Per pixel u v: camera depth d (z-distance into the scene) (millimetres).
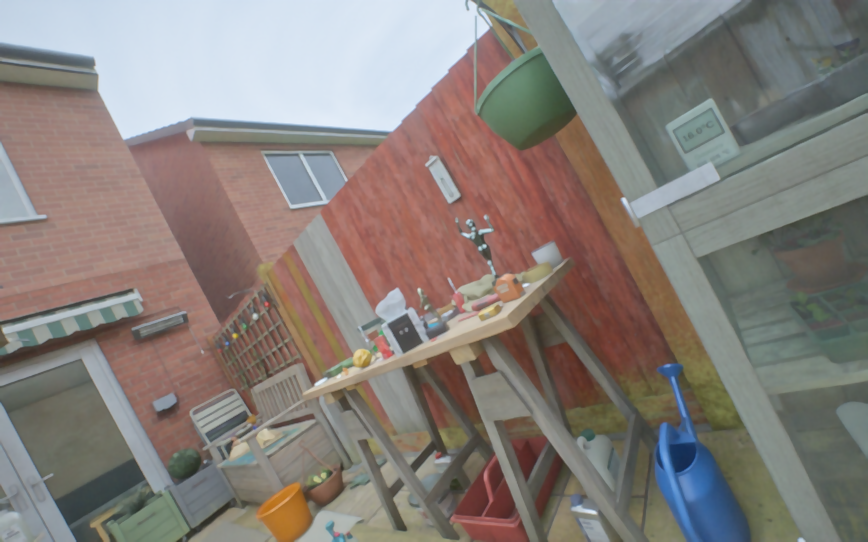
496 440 958
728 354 519
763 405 513
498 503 1241
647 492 1061
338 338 2317
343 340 2300
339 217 1931
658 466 825
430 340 991
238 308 3059
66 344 3029
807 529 528
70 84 3755
